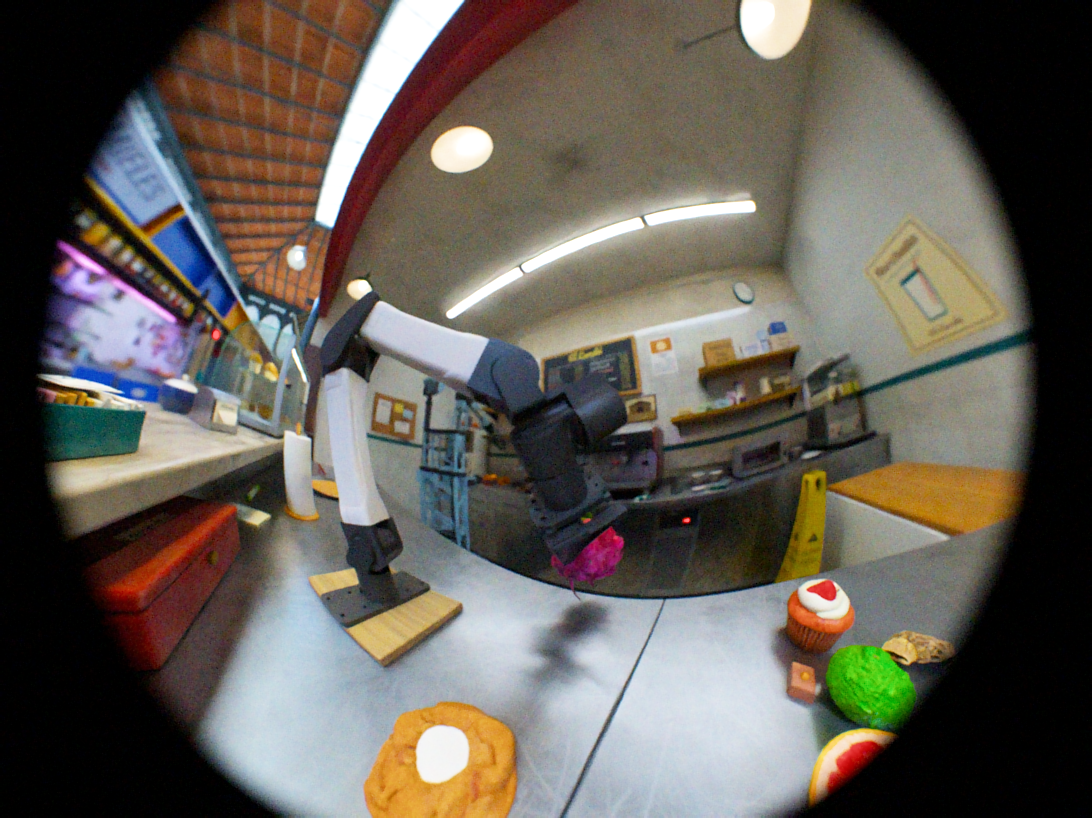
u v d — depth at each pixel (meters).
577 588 1.182
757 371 1.198
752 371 1.237
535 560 1.431
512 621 0.185
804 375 0.777
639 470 1.469
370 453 2.005
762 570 0.360
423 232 1.443
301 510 0.224
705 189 0.755
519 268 1.977
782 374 0.985
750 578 0.393
